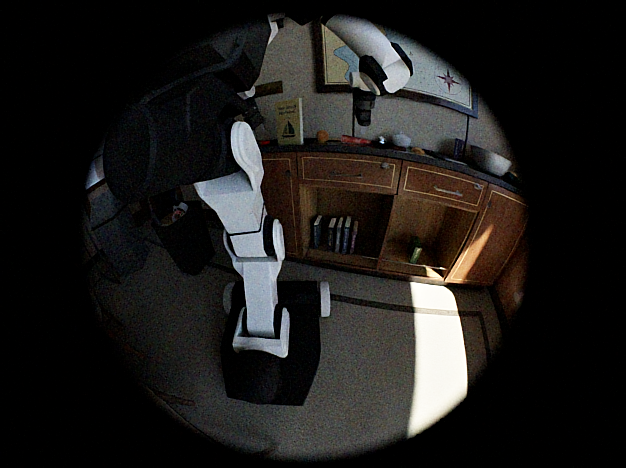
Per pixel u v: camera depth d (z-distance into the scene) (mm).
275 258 615
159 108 108
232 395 464
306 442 392
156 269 1274
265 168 894
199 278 1207
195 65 145
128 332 716
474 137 647
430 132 772
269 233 537
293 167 846
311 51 685
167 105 124
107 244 937
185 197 1714
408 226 1177
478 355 535
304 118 982
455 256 825
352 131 953
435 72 515
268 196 993
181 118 134
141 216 2040
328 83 790
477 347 579
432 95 616
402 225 1190
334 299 1045
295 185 902
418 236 1189
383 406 498
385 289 1073
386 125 855
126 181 114
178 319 894
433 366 598
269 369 448
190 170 184
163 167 129
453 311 837
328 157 764
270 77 852
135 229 1274
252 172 344
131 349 508
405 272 1016
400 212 1141
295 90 879
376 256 1118
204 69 163
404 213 1134
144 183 118
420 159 615
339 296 1061
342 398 566
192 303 1011
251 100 628
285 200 974
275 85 863
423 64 515
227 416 470
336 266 1230
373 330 847
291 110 722
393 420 425
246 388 376
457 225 839
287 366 585
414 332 791
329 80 776
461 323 750
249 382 391
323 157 772
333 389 608
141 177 114
